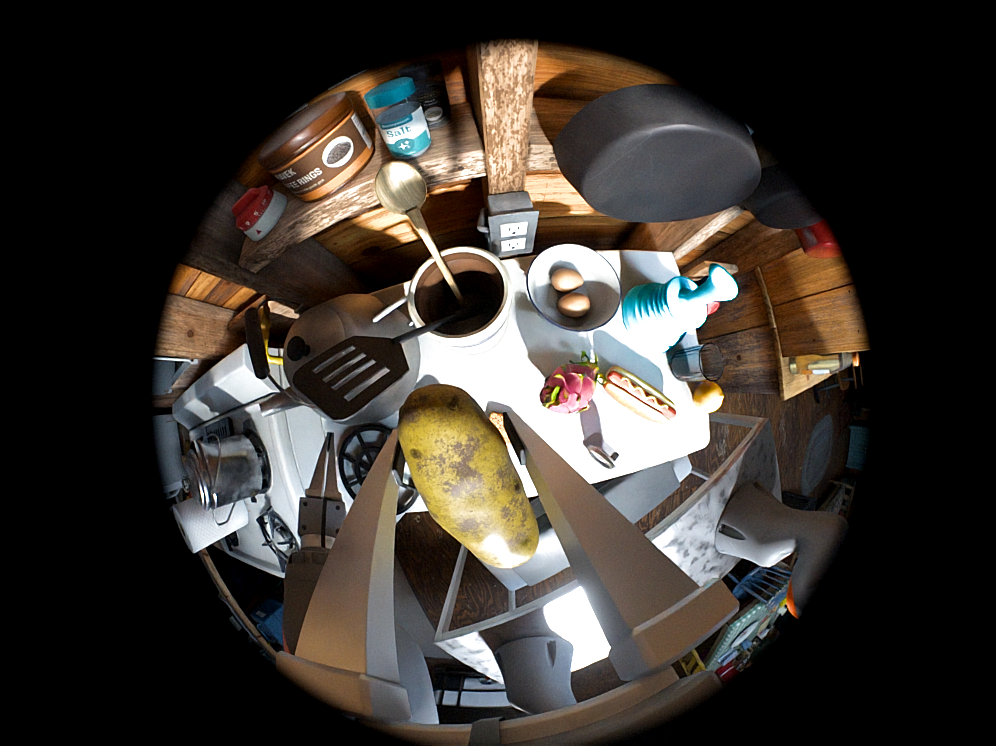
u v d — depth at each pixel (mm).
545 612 515
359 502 70
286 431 463
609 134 124
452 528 105
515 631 517
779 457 1403
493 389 450
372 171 180
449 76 121
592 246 709
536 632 518
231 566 729
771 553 313
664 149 121
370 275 624
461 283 388
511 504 109
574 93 167
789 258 334
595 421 454
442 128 179
